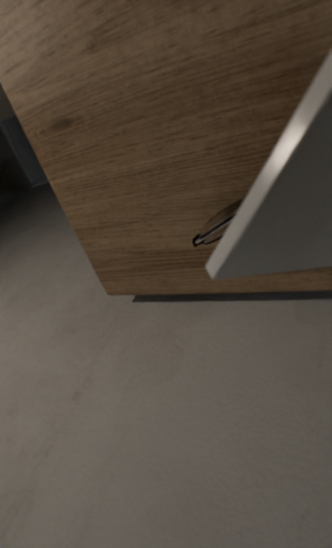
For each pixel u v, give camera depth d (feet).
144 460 0.711
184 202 0.860
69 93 0.784
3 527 0.672
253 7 0.554
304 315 0.907
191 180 0.815
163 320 1.096
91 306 1.311
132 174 0.865
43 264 1.837
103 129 0.813
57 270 1.704
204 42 0.617
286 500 0.555
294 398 0.716
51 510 0.674
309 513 0.526
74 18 0.670
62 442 0.818
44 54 0.743
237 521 0.553
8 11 0.708
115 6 0.630
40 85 0.796
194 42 0.623
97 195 0.948
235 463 0.642
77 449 0.787
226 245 0.313
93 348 1.094
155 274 1.054
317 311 0.902
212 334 0.970
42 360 1.128
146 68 0.687
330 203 0.308
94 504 0.659
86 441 0.800
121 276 1.117
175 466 0.678
